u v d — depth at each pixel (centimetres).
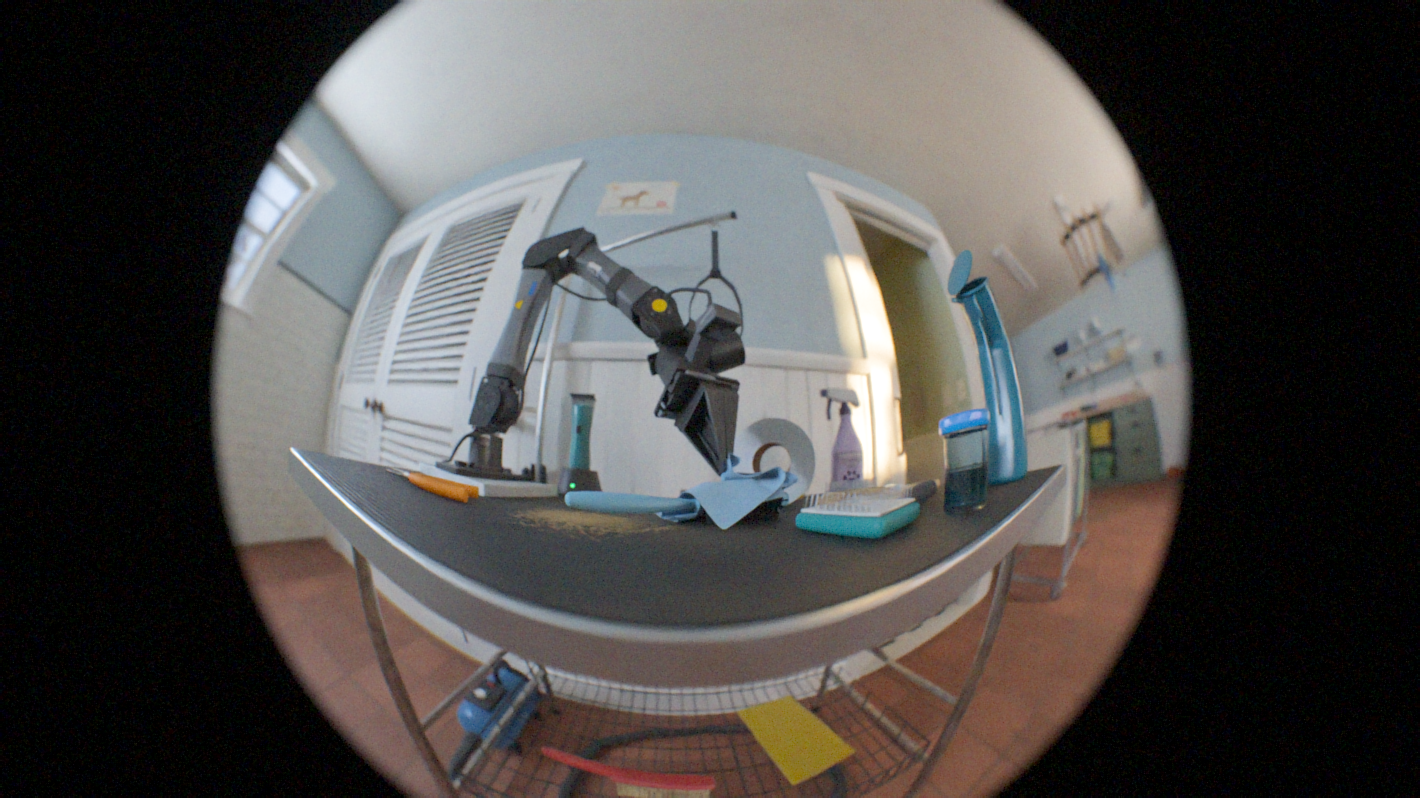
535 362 75.0
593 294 81.4
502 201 91.2
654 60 58.6
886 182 119.2
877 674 52.3
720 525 25.7
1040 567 43.7
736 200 96.6
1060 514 35.1
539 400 72.7
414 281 77.8
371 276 74.4
